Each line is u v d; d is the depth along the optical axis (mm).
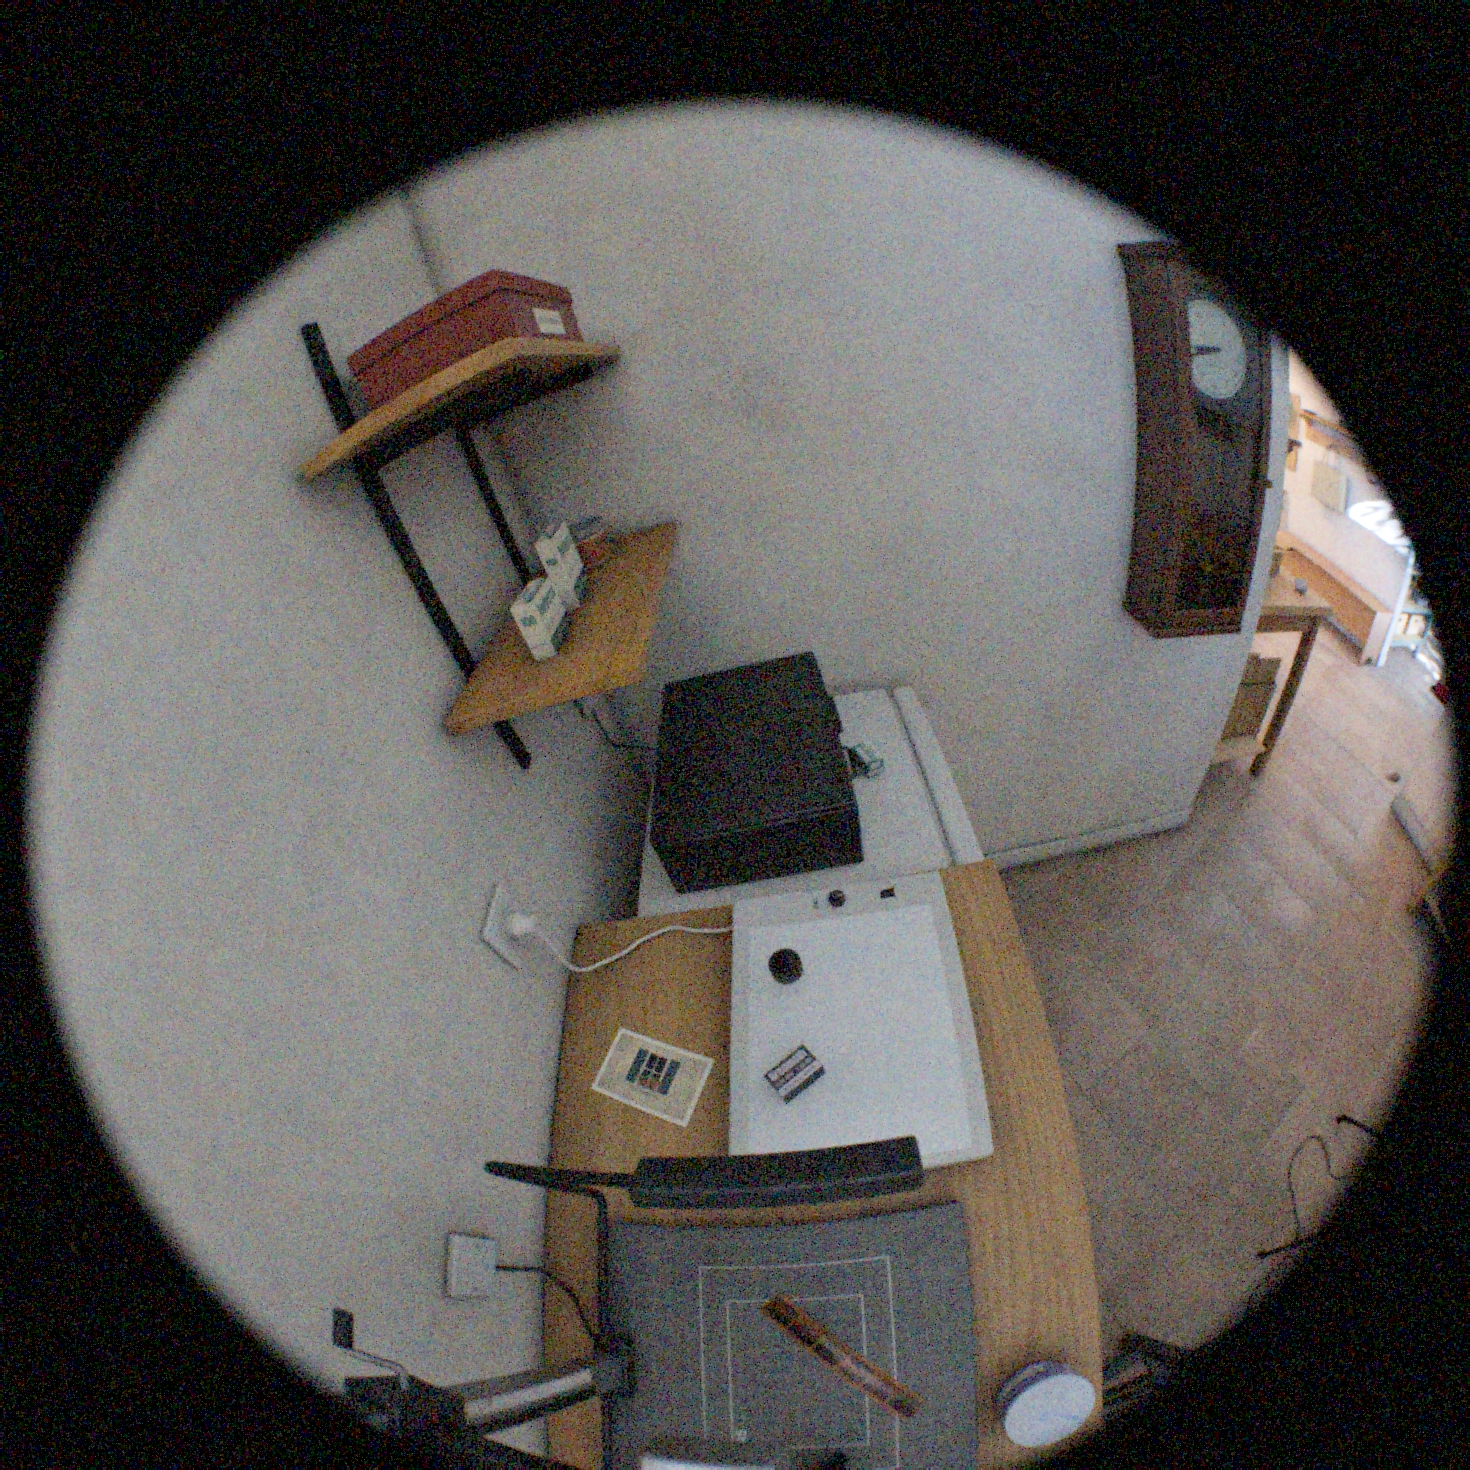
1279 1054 962
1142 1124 1044
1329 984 994
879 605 1064
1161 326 459
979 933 705
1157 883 1510
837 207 465
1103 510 857
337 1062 348
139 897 195
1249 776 1639
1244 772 1660
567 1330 434
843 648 1142
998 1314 364
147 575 194
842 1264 439
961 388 715
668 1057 690
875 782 981
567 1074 699
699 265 559
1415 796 1030
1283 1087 890
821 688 961
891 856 866
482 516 730
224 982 257
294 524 354
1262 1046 1010
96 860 161
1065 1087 1204
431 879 546
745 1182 304
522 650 667
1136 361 585
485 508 740
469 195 373
